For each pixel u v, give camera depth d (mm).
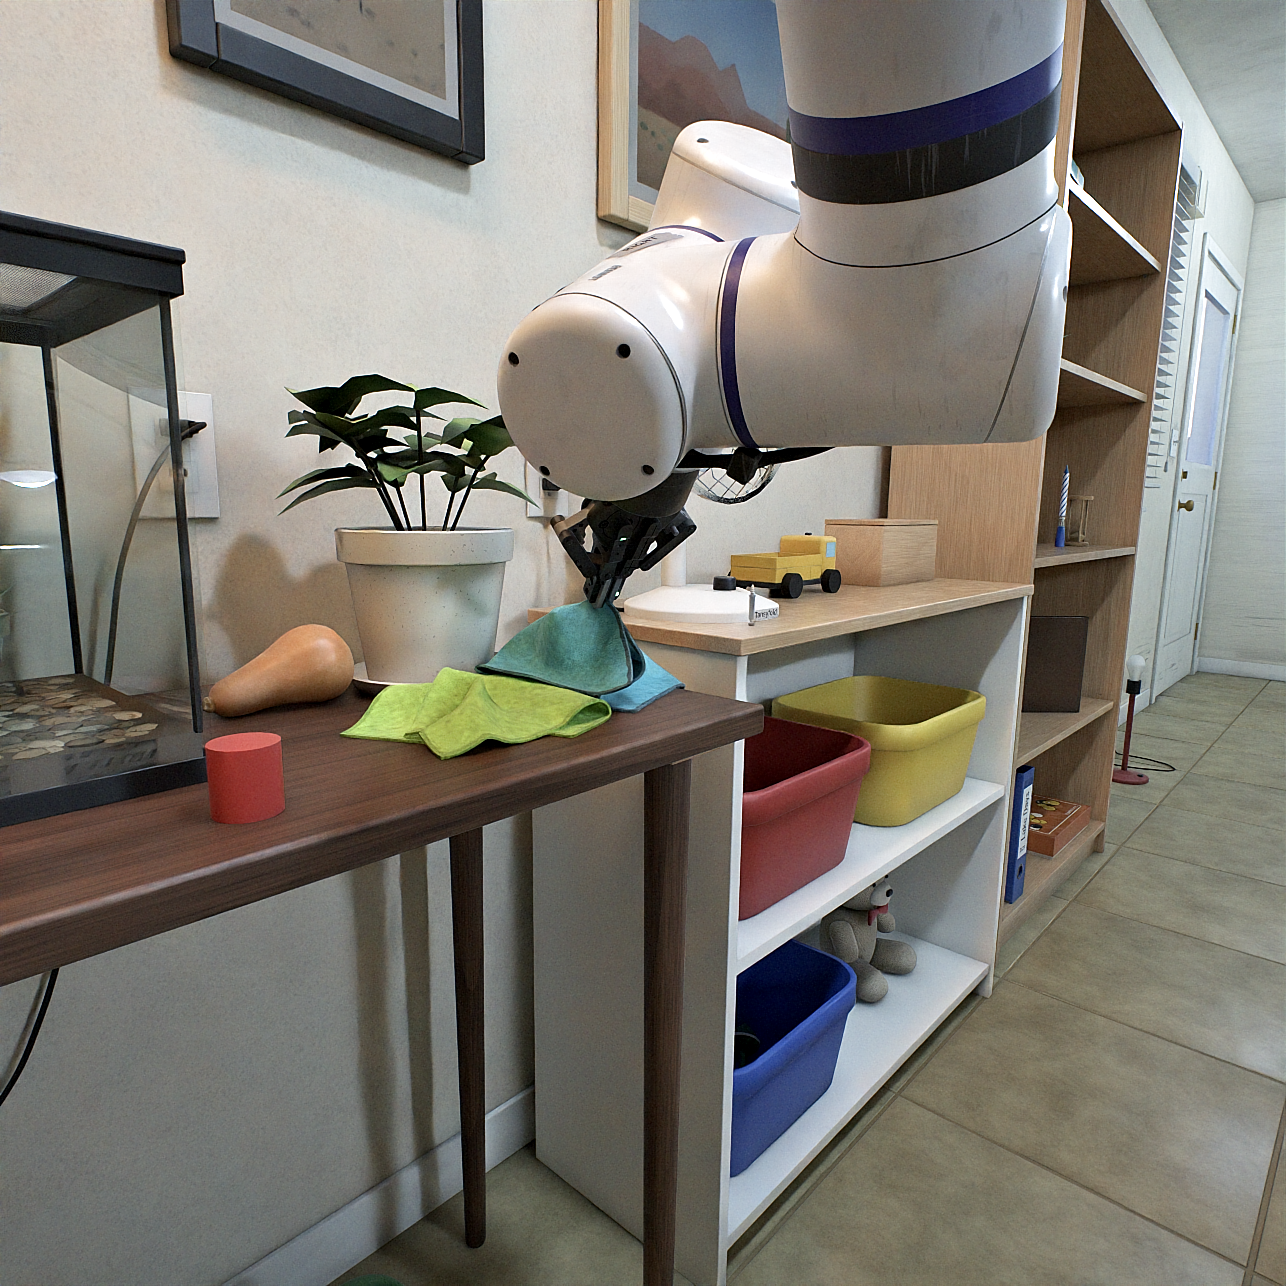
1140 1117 1280
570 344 374
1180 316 3527
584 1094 1097
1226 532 4671
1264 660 4623
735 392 392
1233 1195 1136
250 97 779
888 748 1260
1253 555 4601
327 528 886
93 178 699
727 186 451
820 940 1528
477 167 965
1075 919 1895
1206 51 2961
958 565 1646
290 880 427
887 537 1378
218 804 449
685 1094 970
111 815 460
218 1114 877
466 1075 999
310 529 872
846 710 1606
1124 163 2042
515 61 985
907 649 1613
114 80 701
